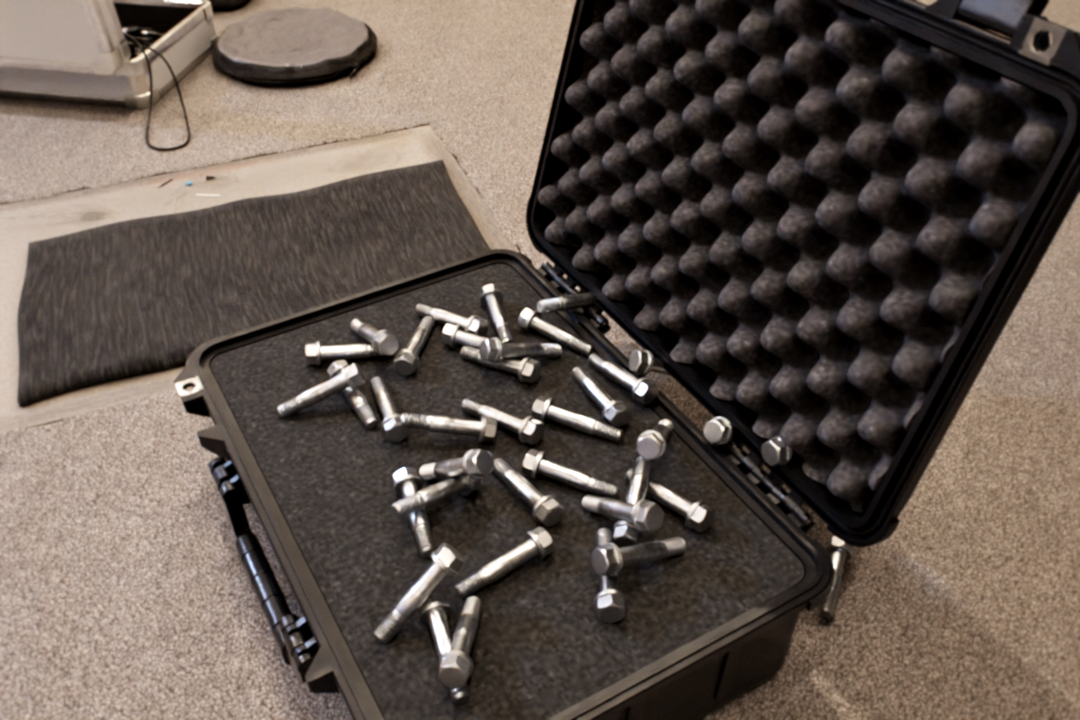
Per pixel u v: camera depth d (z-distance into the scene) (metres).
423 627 0.623
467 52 1.622
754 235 0.690
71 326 1.046
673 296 0.789
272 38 1.626
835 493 0.654
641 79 0.798
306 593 0.636
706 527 0.676
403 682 0.594
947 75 0.578
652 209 0.818
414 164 1.332
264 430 0.763
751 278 0.726
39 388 0.970
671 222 0.759
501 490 0.713
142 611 0.779
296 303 1.072
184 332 1.036
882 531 0.630
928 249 0.573
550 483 0.718
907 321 0.600
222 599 0.787
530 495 0.689
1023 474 0.885
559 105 0.870
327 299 1.077
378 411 0.778
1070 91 0.501
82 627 0.768
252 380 0.808
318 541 0.678
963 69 0.555
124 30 1.629
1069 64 0.496
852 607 0.777
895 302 0.598
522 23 1.717
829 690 0.721
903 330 0.606
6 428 0.941
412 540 0.678
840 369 0.656
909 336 0.607
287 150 1.363
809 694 0.719
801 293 0.665
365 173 1.314
